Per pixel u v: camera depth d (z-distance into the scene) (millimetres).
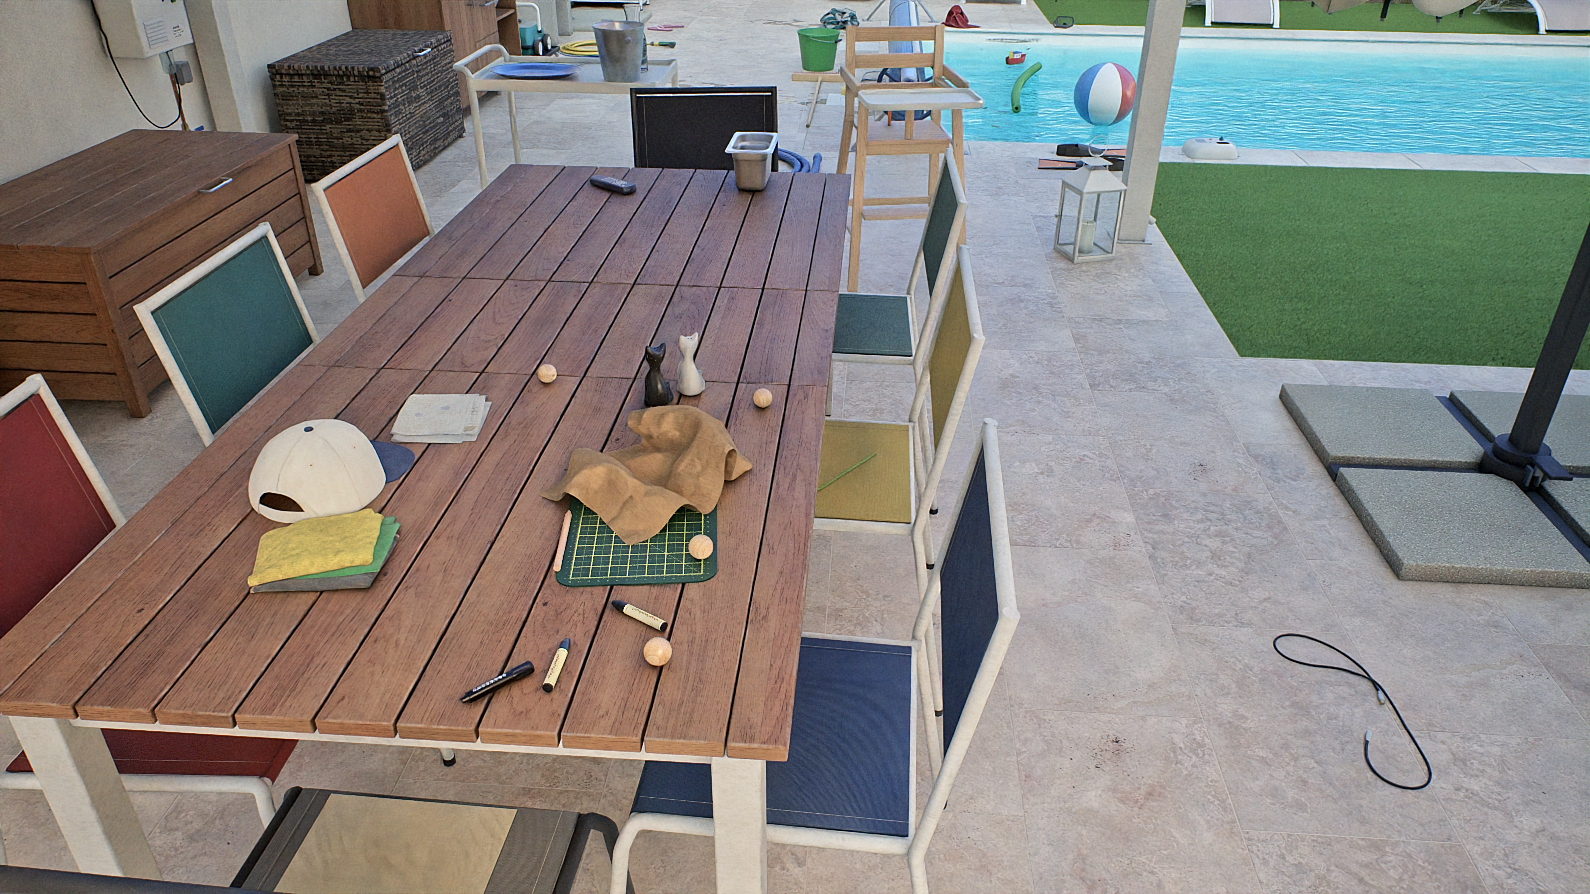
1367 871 2013
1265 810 2134
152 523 1614
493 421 1892
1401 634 2596
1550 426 3374
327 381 2016
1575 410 3467
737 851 1392
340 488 1623
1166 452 3323
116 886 945
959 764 1394
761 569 1532
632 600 1469
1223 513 3037
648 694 1314
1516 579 2752
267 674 1337
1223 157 6124
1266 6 9996
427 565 1532
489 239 2683
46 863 1998
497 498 1682
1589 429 3360
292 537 1541
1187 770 2221
